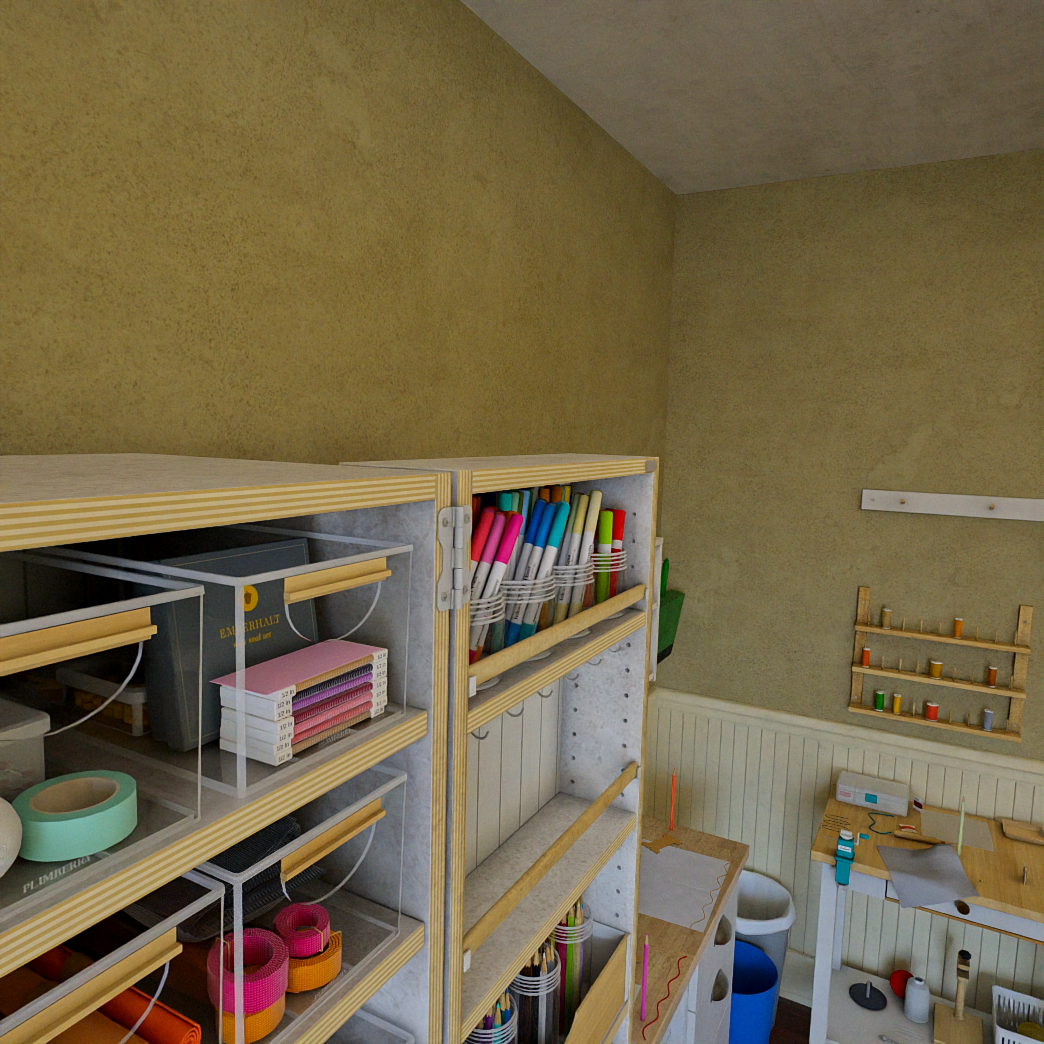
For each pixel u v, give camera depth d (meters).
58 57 0.790
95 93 0.826
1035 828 2.126
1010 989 2.220
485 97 1.482
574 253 1.873
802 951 2.504
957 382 2.157
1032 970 2.189
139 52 0.865
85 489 0.338
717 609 2.545
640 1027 1.342
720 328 2.463
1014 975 2.214
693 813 2.646
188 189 0.933
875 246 2.228
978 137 1.955
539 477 0.647
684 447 2.553
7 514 0.280
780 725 2.464
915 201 2.170
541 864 0.717
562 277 1.827
